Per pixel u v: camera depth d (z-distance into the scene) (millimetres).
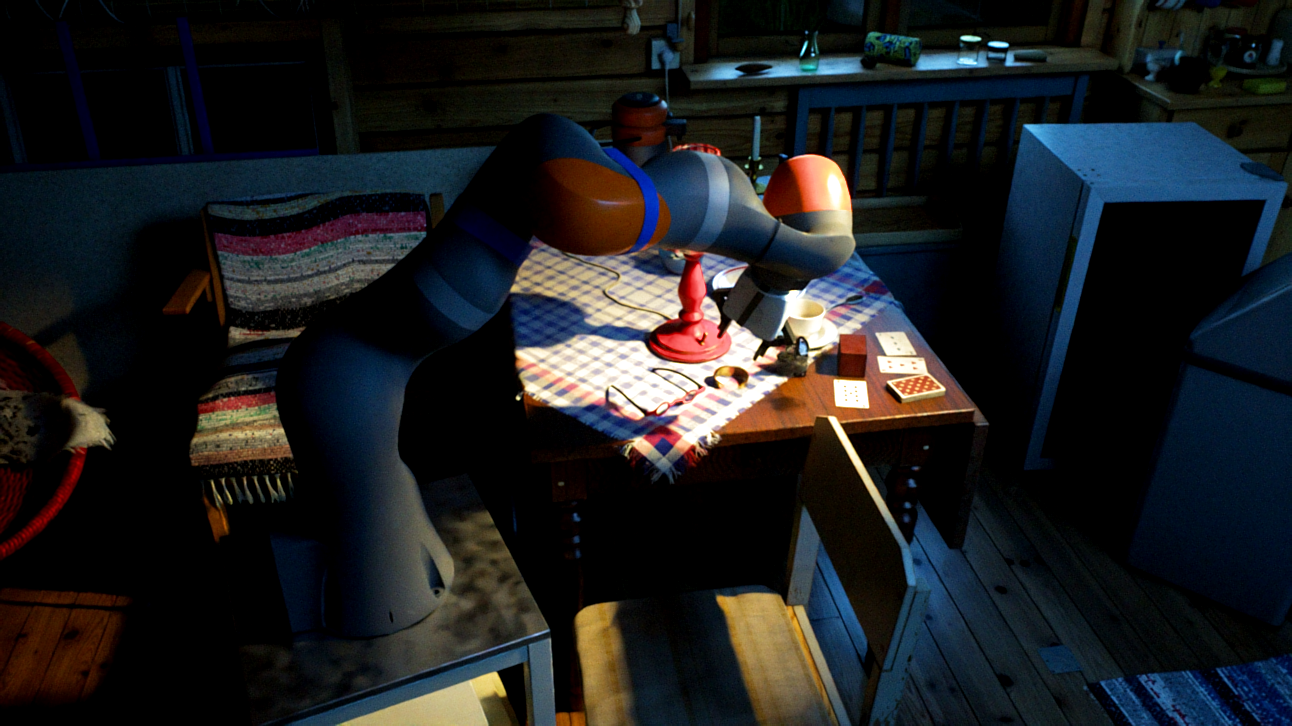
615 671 1745
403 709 1824
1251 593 2417
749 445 1911
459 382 2755
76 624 2430
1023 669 2323
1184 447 2375
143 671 2311
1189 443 2364
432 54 3018
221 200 2488
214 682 2285
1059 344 2703
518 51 3054
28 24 2741
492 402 2166
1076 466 2918
